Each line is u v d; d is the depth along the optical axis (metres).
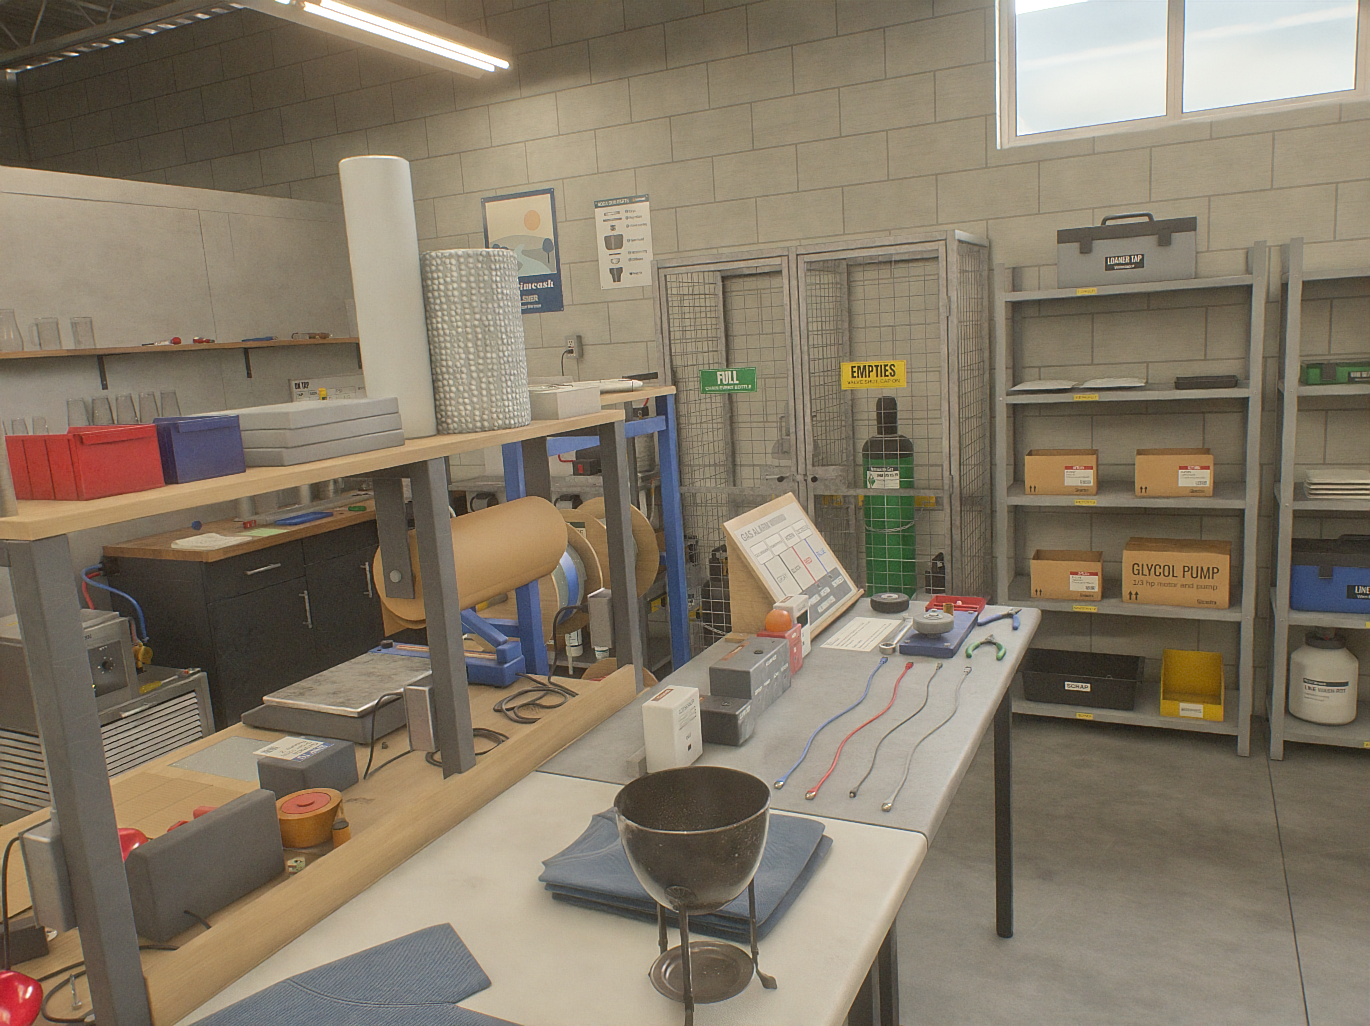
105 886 1.100
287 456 1.379
